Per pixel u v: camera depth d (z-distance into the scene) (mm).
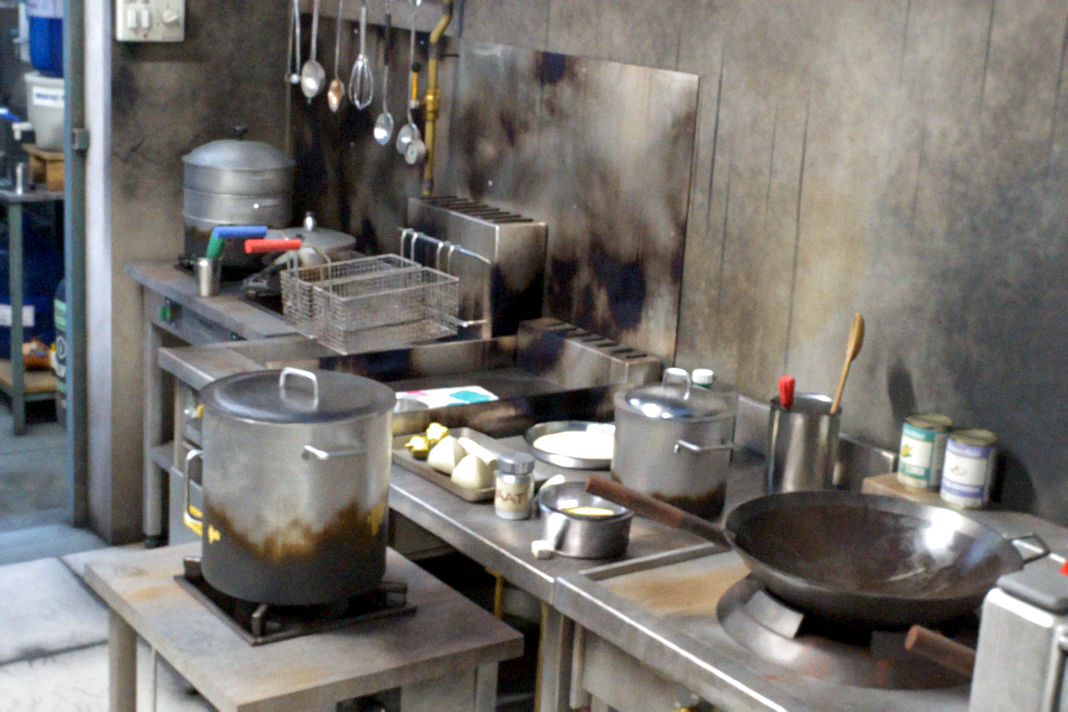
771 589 2142
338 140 4191
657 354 3216
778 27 2863
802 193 2854
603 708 2348
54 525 4556
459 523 2518
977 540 2278
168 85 4209
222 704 2097
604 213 3312
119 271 4252
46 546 4403
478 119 3655
